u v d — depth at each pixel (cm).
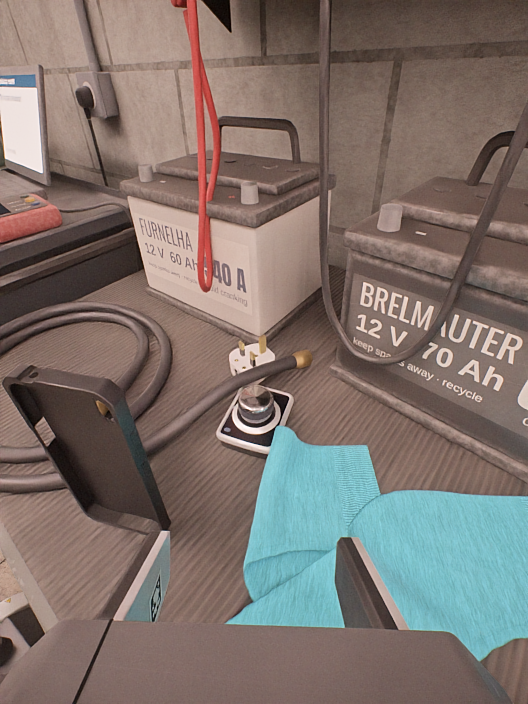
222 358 44.7
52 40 89.6
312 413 37.2
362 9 44.9
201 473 32.3
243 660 7.2
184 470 32.6
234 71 60.6
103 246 59.9
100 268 70.8
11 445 35.7
